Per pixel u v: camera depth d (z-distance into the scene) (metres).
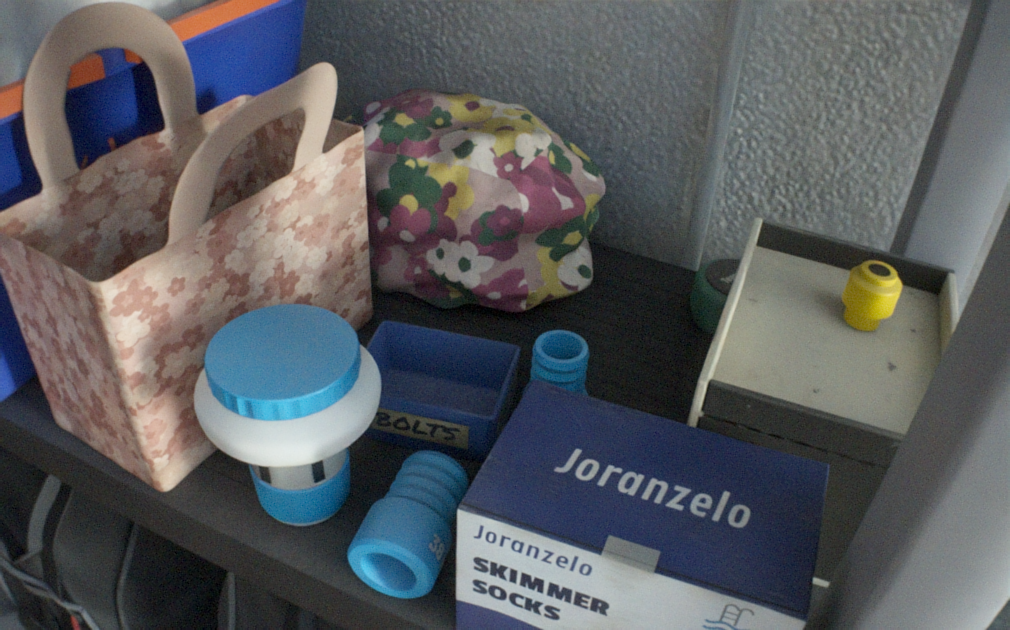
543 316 0.617
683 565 0.327
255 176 0.589
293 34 0.627
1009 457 0.220
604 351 0.589
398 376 0.550
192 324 0.436
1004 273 0.233
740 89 0.618
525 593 0.362
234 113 0.364
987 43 0.424
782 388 0.414
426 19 0.695
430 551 0.400
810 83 0.591
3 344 0.487
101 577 0.707
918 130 0.578
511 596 0.368
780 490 0.362
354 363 0.398
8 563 0.741
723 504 0.354
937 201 0.484
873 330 0.458
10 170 0.439
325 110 0.452
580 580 0.343
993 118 0.444
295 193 0.479
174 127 0.510
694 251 0.689
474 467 0.495
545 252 0.578
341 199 0.519
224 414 0.385
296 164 0.465
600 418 0.393
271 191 0.457
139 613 0.740
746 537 0.340
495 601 0.375
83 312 0.395
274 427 0.381
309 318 0.422
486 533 0.348
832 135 0.605
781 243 0.516
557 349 0.495
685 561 0.329
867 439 0.370
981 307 0.250
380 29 0.722
